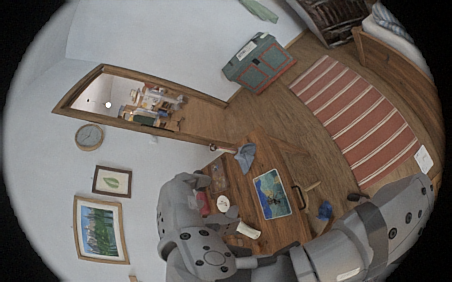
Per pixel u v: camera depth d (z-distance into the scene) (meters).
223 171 0.716
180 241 0.071
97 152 0.637
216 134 2.318
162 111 4.808
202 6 0.787
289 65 1.283
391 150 0.432
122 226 0.485
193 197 0.132
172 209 0.105
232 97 2.129
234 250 0.073
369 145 0.607
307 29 1.050
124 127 0.863
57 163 0.381
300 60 1.215
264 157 0.561
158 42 1.088
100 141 0.658
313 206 0.883
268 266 0.055
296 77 1.260
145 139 0.948
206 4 0.769
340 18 0.409
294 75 1.283
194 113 3.357
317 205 0.857
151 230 0.587
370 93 0.589
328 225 0.586
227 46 1.335
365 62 0.528
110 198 0.550
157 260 0.466
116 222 0.482
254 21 1.024
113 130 0.799
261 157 0.574
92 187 0.494
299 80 1.216
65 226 0.237
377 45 0.239
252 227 0.504
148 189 0.747
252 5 0.764
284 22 1.009
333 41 0.738
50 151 0.361
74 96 0.694
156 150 0.957
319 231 0.742
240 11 0.892
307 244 0.059
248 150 0.618
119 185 0.630
